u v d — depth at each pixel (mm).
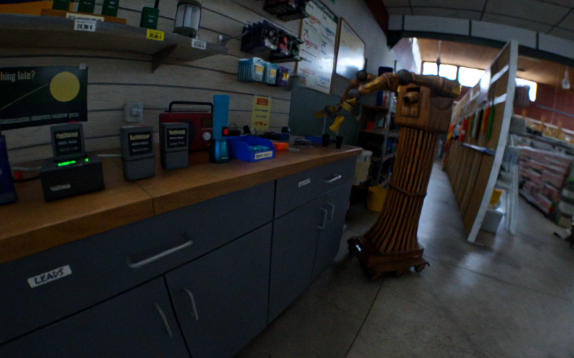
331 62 1943
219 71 1016
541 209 3342
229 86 1088
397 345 917
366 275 1489
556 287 1118
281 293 950
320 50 1737
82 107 550
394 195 1448
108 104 630
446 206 3045
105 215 282
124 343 343
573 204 2260
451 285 1358
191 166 562
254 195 631
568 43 1591
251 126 1306
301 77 1399
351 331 1018
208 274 543
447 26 2751
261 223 692
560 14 1261
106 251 306
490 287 1287
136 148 400
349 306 1198
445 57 8002
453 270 1534
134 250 356
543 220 2706
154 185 404
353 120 2802
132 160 397
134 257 357
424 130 1180
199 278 517
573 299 924
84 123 572
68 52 446
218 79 1018
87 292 275
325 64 1864
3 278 146
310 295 1272
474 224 1952
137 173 414
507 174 1711
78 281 261
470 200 2387
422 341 925
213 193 475
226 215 555
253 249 689
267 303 863
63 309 232
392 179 1481
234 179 520
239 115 1205
